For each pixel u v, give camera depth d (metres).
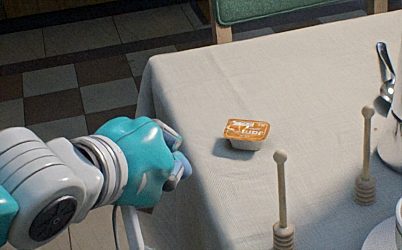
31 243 0.494
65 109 2.399
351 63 0.939
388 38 0.992
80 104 2.420
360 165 0.744
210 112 0.862
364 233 0.654
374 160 0.750
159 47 2.754
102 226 1.853
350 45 0.984
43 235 0.496
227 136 0.779
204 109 0.869
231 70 0.952
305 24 2.817
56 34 2.942
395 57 0.943
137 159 0.569
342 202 0.695
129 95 2.444
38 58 2.760
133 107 2.371
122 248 1.773
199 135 0.818
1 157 0.482
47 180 0.473
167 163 0.586
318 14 2.888
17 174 0.475
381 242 0.622
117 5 3.043
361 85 0.887
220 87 0.914
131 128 0.587
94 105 2.405
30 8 2.883
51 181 0.474
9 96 2.512
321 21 2.827
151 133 0.586
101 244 1.792
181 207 0.867
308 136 0.799
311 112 0.843
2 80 2.624
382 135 0.745
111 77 2.572
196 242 0.849
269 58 0.972
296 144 0.788
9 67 2.712
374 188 0.680
